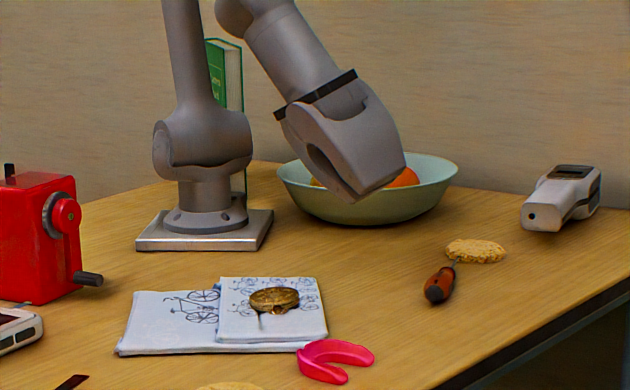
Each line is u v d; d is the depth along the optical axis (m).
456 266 1.343
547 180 1.442
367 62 1.763
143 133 2.138
